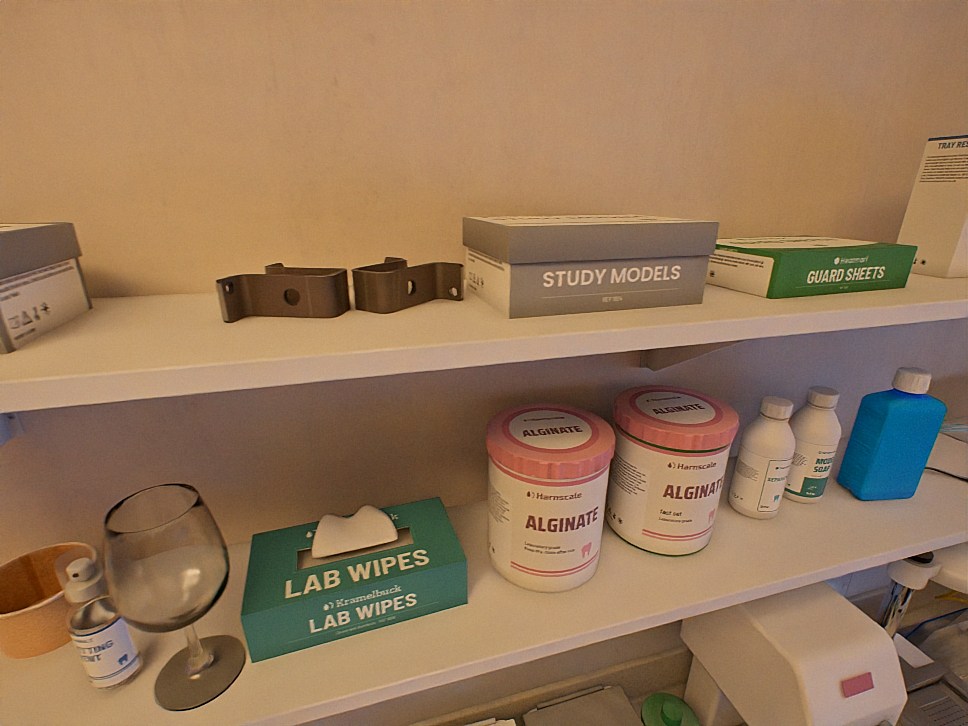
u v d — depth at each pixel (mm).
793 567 567
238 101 448
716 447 527
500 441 504
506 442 502
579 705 771
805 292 479
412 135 499
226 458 563
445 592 501
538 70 512
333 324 380
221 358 304
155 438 533
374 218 517
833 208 683
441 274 459
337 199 501
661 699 798
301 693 425
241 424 554
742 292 499
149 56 420
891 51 622
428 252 546
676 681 957
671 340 387
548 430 526
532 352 355
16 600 495
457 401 622
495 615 503
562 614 504
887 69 629
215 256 487
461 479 666
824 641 643
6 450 496
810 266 469
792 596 714
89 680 436
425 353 332
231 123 453
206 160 457
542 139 538
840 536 618
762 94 593
